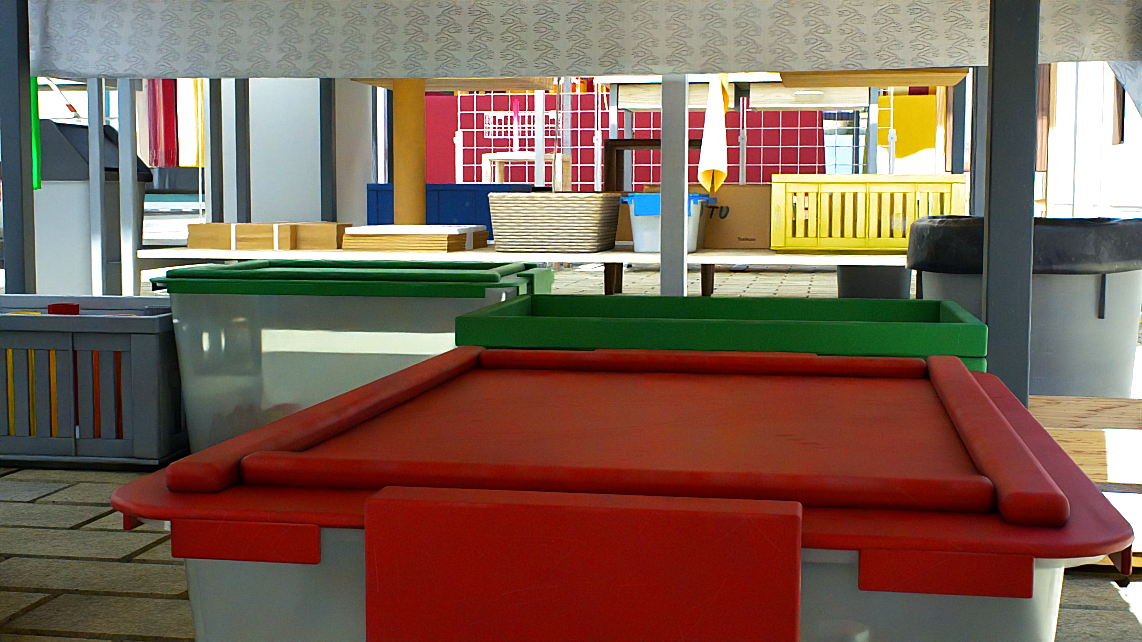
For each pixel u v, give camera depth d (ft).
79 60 6.525
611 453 1.696
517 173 22.257
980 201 11.709
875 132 18.111
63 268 11.191
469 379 2.373
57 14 6.535
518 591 1.328
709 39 6.048
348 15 6.305
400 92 12.078
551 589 1.322
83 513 4.608
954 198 10.101
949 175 10.094
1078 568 3.946
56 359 5.266
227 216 14.346
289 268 5.851
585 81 23.103
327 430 1.780
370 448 1.726
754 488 1.413
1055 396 4.388
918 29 5.894
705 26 6.046
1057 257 4.762
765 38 6.007
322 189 13.275
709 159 9.467
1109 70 17.482
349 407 1.875
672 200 6.210
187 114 20.273
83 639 3.304
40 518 4.534
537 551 1.322
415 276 5.031
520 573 1.326
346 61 6.324
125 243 10.722
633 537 1.305
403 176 12.128
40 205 11.156
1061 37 5.770
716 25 6.039
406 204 12.143
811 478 1.408
